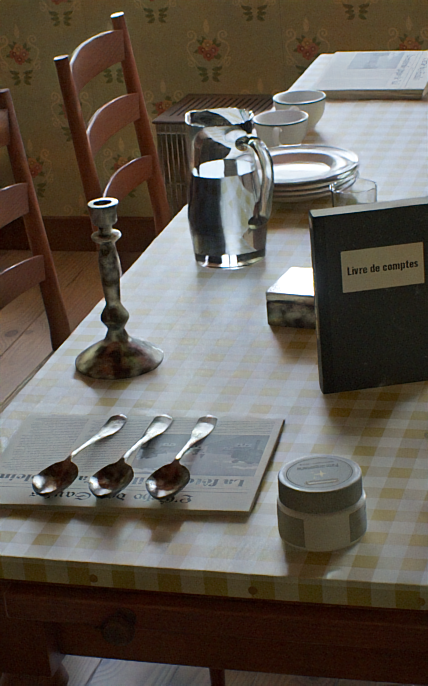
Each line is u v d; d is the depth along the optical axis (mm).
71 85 2984
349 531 1599
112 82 4570
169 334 2131
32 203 2836
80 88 3091
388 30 4310
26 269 2825
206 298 2235
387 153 2772
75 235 4758
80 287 4508
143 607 1606
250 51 4432
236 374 2001
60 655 1815
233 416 1895
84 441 1851
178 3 4434
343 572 1564
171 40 4479
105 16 4503
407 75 3161
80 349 2109
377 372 1927
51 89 4626
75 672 2819
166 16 4457
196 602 1602
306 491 1583
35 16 4556
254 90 4470
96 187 3047
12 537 1677
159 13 4459
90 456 1816
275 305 2114
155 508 1697
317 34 4365
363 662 1712
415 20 4281
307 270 2171
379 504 1679
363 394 1920
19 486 1764
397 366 1928
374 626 1545
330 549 1599
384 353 1920
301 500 1587
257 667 1749
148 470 1775
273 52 4416
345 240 1864
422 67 3210
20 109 4674
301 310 2102
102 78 4573
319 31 4361
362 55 3335
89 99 4607
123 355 2026
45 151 4702
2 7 4572
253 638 1586
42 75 4617
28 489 1756
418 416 1856
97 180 3047
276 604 1587
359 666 1715
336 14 4331
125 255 4711
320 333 1900
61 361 2079
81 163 3030
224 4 4401
